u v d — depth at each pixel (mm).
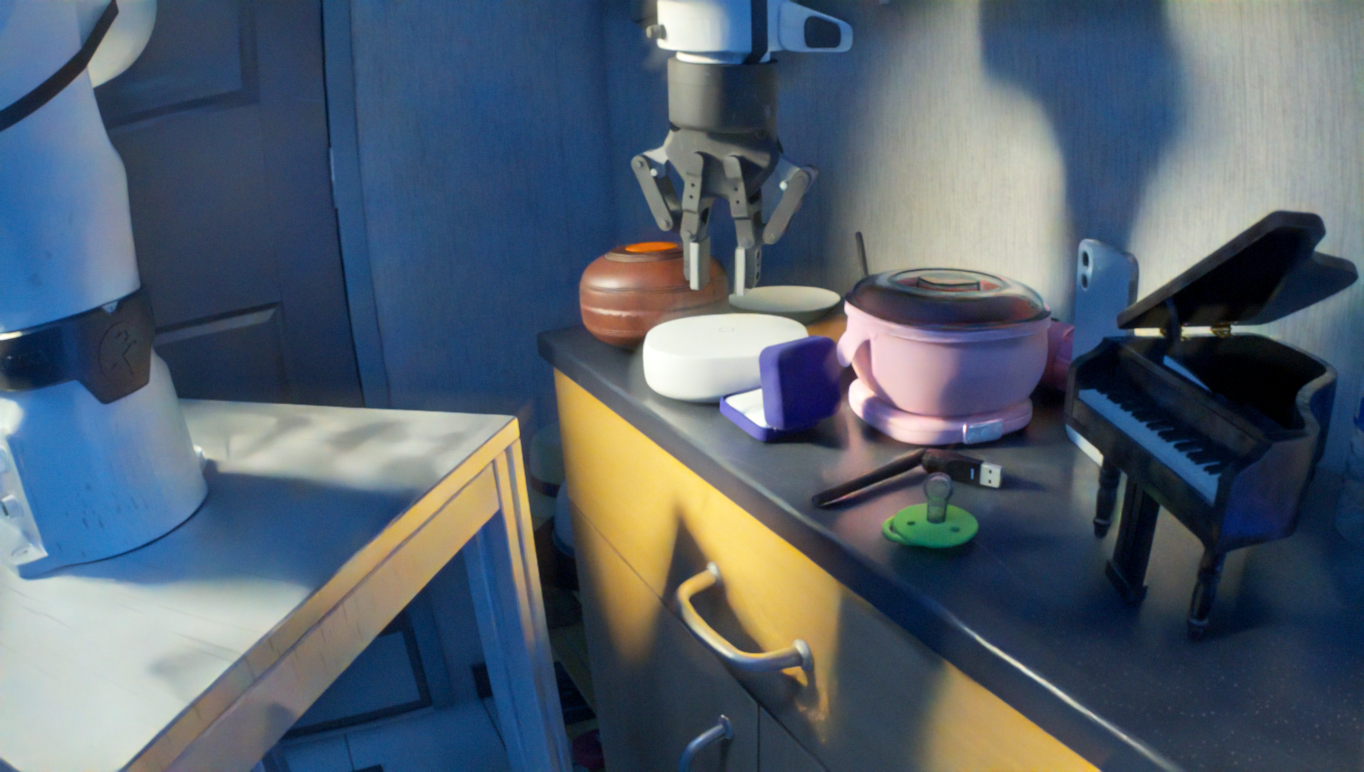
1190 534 385
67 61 324
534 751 662
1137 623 322
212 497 484
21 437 371
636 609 765
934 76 733
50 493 384
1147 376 350
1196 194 513
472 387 1475
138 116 1077
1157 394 342
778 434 541
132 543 415
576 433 819
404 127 1288
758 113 540
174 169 1132
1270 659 279
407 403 1429
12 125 312
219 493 489
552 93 1381
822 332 713
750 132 557
